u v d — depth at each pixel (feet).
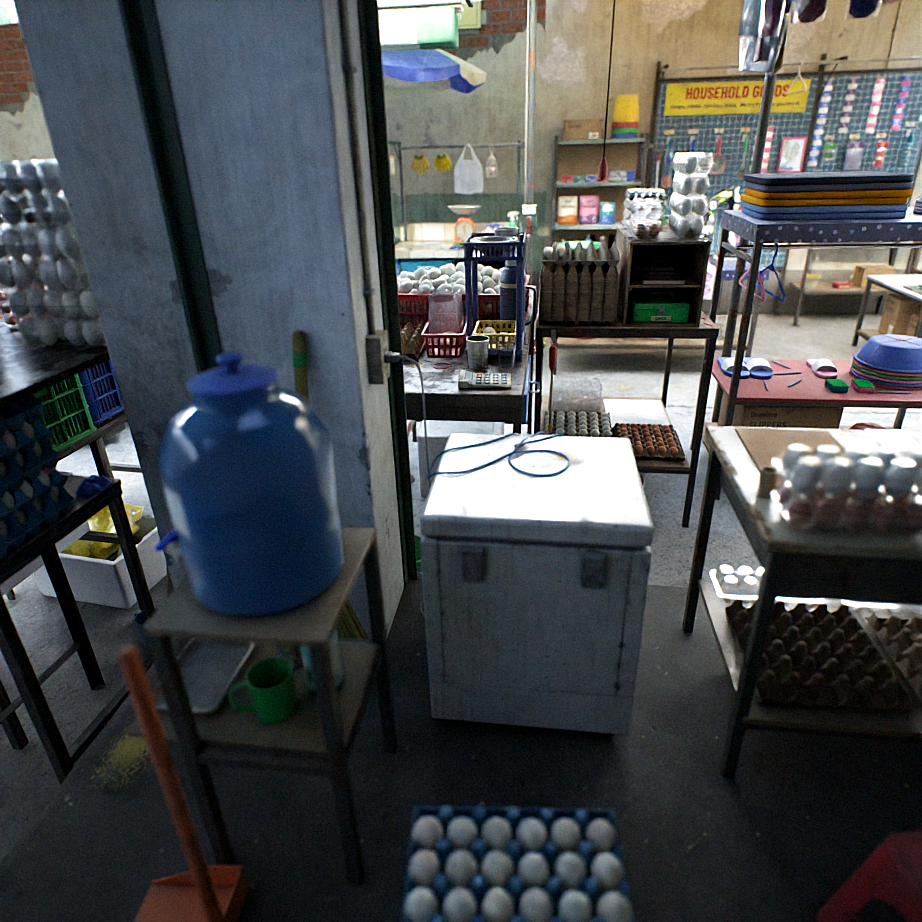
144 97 4.091
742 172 18.514
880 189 8.208
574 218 19.323
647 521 4.062
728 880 3.943
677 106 18.171
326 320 4.672
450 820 3.126
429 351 7.465
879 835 4.169
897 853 3.221
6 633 4.598
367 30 4.660
